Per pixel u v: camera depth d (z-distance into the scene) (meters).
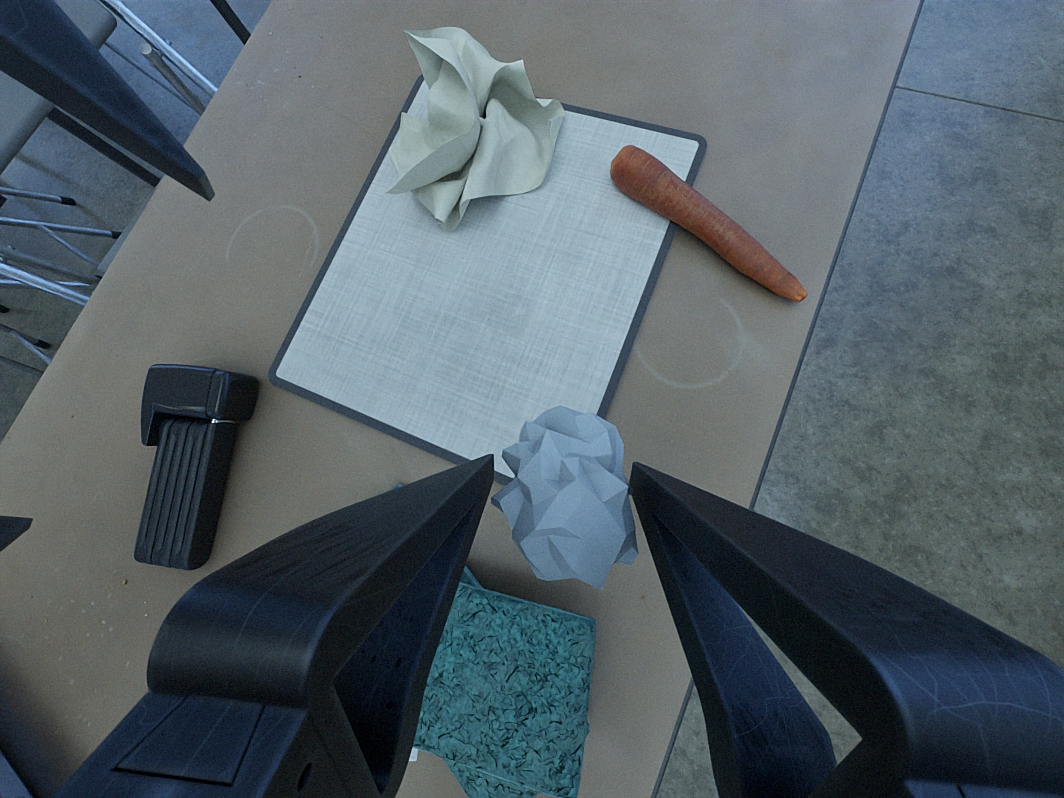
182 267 0.307
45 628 0.263
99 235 1.159
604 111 0.287
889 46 0.269
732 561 0.058
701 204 0.238
